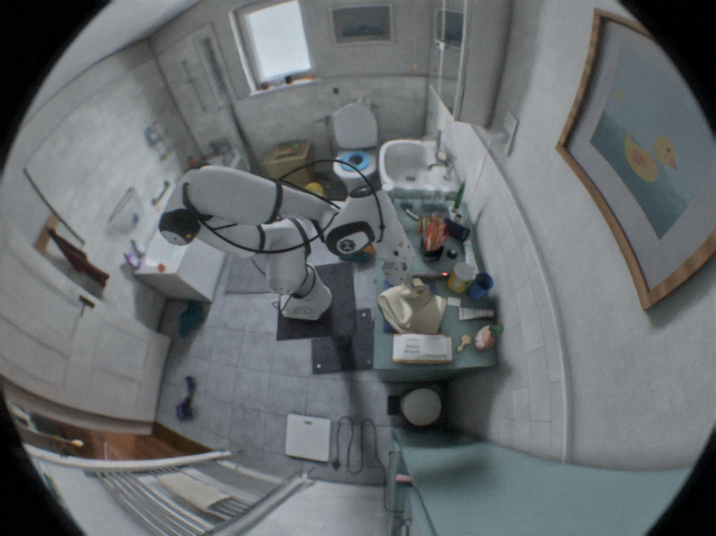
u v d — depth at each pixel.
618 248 0.248
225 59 1.197
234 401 1.429
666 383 0.099
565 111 0.303
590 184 0.285
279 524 0.531
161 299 1.805
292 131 2.046
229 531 0.376
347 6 0.894
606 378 0.251
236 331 1.699
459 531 0.161
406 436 0.953
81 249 0.814
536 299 0.522
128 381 1.101
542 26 0.198
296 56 1.402
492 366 0.762
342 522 0.628
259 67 1.428
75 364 0.602
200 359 1.590
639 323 0.191
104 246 1.058
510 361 0.635
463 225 0.982
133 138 1.097
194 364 1.568
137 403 1.140
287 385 1.487
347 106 1.654
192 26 0.721
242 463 0.968
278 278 0.587
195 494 0.441
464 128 0.956
